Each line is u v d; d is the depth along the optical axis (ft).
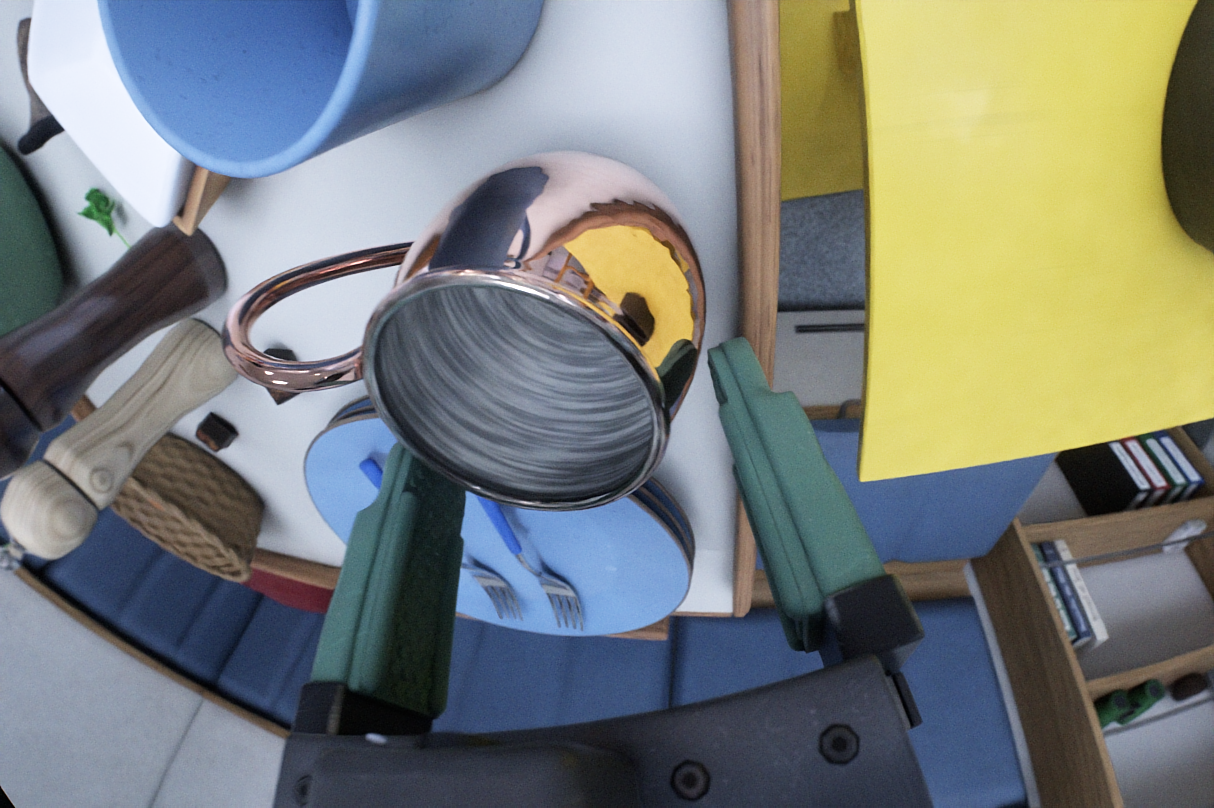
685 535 0.842
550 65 0.476
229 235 0.657
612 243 0.313
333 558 1.459
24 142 0.407
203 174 0.463
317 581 1.453
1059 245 0.569
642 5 0.428
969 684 2.243
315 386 0.307
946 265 0.622
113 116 0.420
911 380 0.758
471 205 0.321
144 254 0.560
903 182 0.561
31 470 0.438
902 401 0.789
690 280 0.374
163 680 2.372
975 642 2.436
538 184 0.330
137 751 1.946
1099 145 0.470
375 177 0.578
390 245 0.450
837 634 0.193
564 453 0.484
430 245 0.307
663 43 0.451
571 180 0.341
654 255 0.337
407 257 0.328
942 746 2.000
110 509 2.143
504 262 0.279
